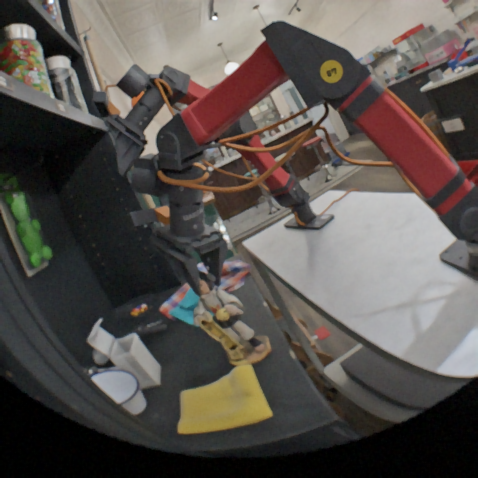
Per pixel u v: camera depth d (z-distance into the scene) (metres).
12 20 0.650
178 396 0.291
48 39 0.822
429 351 0.193
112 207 0.872
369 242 0.561
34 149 0.784
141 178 0.461
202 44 5.758
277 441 0.136
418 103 4.535
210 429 0.183
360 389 0.588
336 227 0.728
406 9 4.672
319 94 0.338
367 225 0.645
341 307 0.390
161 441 0.099
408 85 4.626
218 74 7.505
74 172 0.883
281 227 0.937
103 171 0.900
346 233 0.663
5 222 0.509
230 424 0.193
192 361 0.402
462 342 0.168
